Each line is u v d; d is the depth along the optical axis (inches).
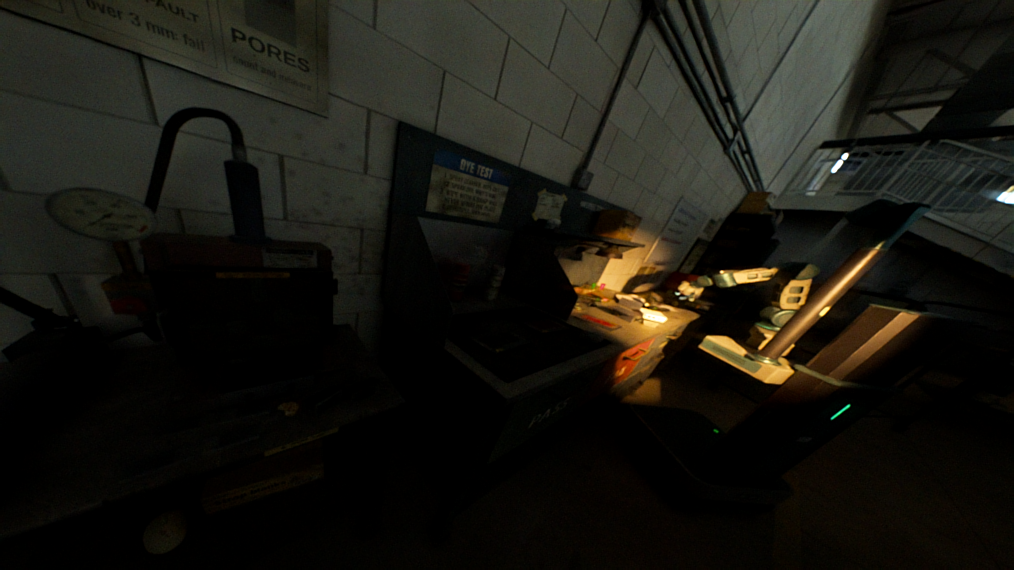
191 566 21.50
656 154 63.87
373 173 30.39
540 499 41.09
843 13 86.42
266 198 26.03
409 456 44.91
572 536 36.66
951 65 138.83
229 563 22.01
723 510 42.38
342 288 35.27
